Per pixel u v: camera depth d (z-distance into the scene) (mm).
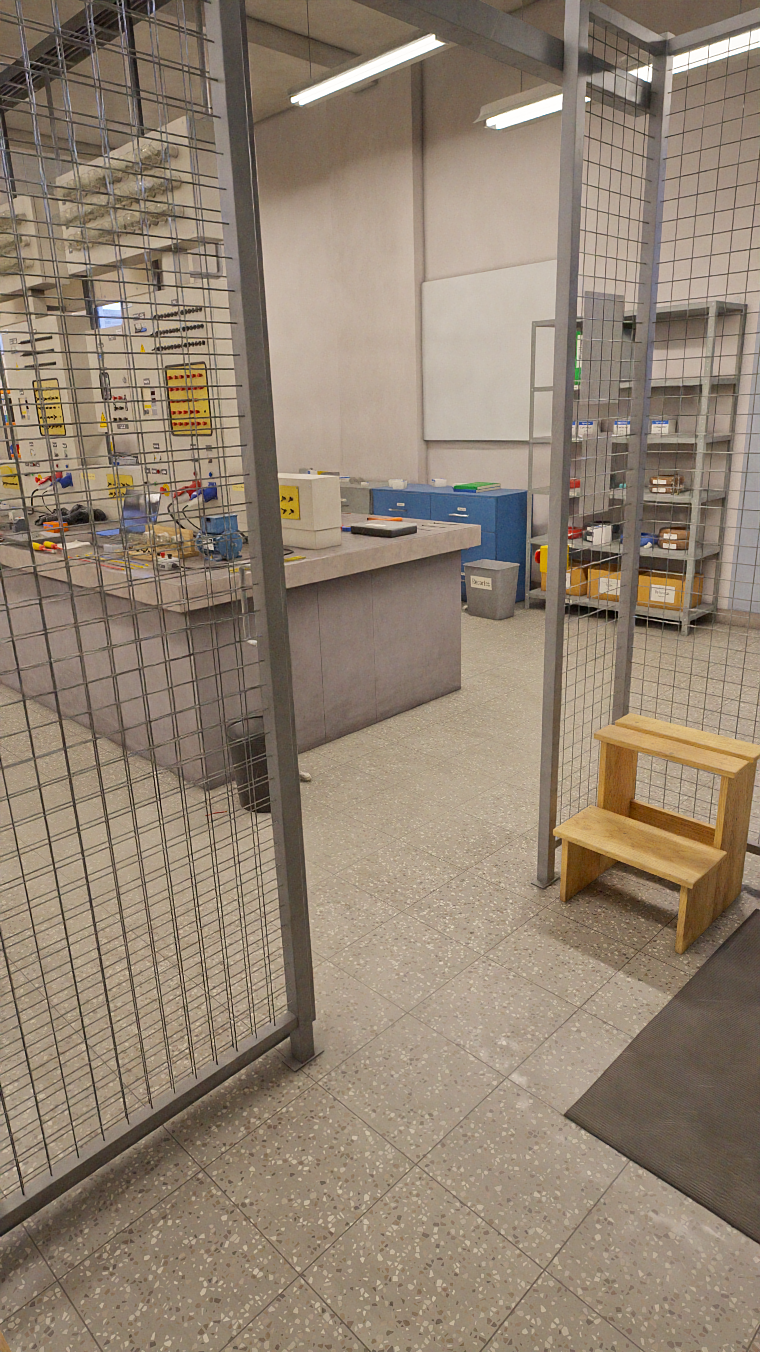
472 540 3978
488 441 6226
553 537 2196
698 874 2123
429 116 5893
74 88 6230
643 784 3151
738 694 4046
